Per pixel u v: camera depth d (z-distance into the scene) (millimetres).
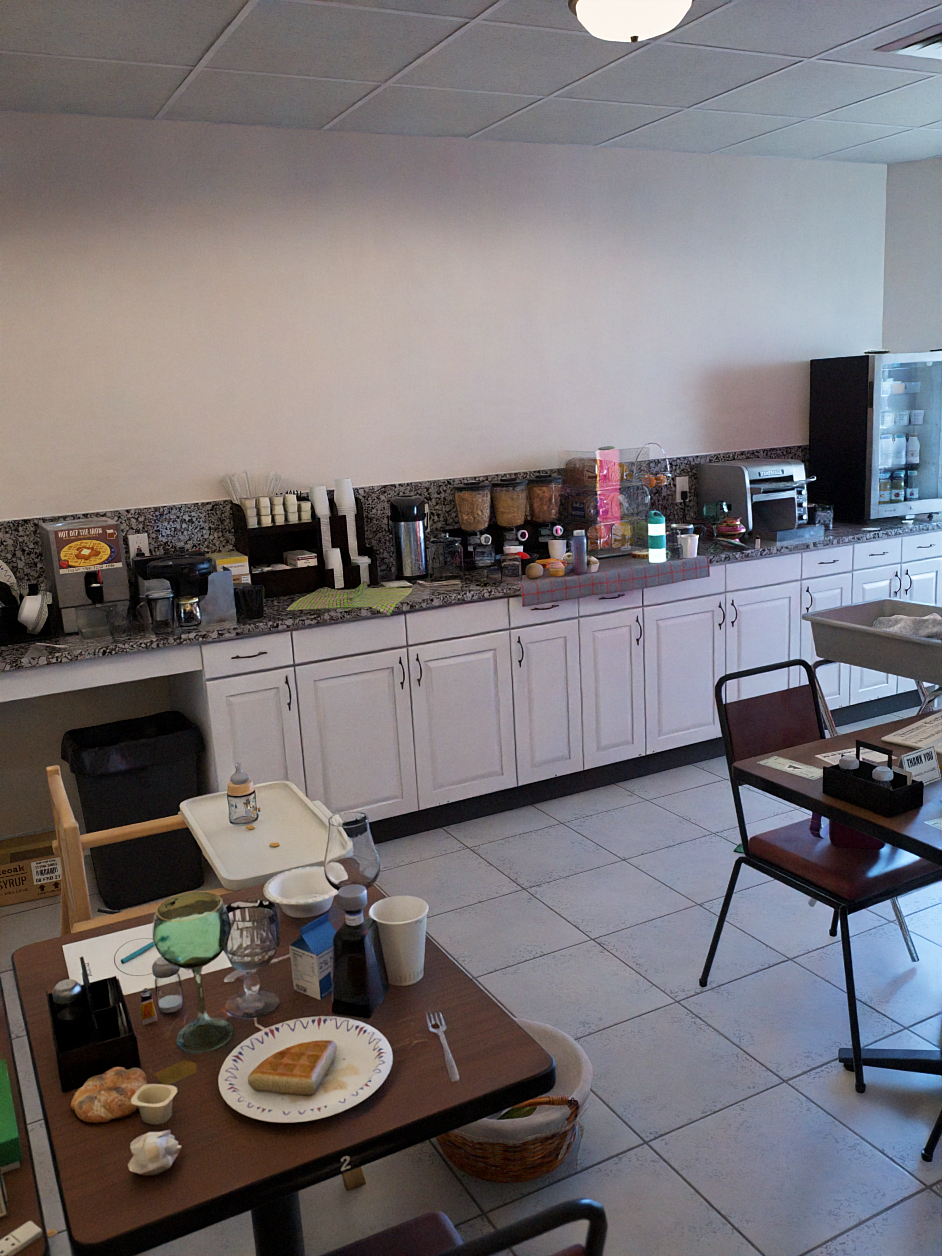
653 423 4891
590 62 3354
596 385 4716
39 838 3817
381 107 3729
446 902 3482
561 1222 1003
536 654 4064
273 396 4066
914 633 3025
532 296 4497
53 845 2272
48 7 2653
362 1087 1339
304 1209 2187
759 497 4753
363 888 1525
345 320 4144
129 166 3698
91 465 3808
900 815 2113
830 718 3085
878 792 2118
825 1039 2648
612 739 4301
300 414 4126
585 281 4601
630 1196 2172
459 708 3949
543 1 2806
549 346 4575
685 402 4953
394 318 4234
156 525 3929
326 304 4099
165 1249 2104
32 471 3723
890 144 4819
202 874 3698
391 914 1649
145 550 3921
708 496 4961
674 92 3755
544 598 3999
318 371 4129
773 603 4578
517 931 3268
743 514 4770
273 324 4019
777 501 4961
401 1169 2285
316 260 4052
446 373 4377
